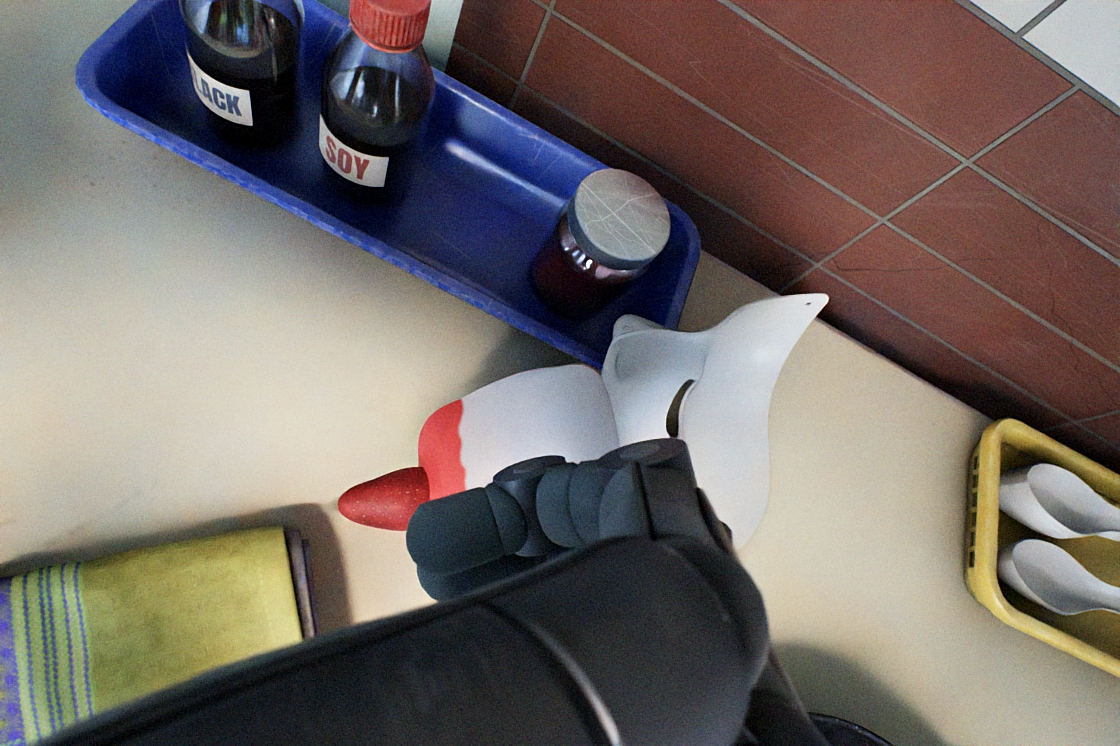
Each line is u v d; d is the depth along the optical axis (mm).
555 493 118
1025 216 375
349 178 335
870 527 406
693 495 102
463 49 428
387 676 51
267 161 354
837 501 404
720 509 371
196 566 266
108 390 294
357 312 344
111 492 281
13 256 300
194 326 315
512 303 374
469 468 247
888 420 440
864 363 451
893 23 317
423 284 362
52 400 286
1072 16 288
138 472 287
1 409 279
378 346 342
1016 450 451
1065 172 346
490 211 390
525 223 395
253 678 51
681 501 95
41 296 298
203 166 304
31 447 278
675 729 56
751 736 71
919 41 320
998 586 385
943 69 326
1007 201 372
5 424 277
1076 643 389
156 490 287
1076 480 433
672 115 409
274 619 265
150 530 281
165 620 259
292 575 273
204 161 303
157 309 312
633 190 331
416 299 358
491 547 120
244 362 317
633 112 418
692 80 384
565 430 248
